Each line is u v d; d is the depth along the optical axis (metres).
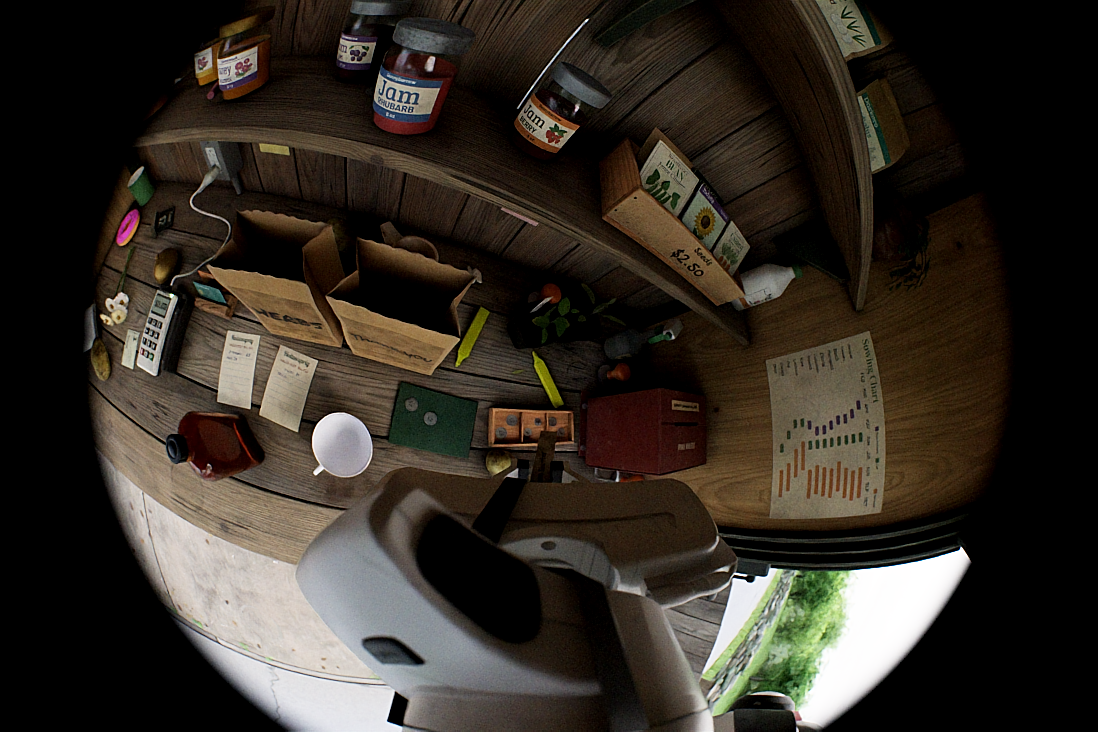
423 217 0.460
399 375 0.415
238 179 0.206
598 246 0.271
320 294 0.254
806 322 0.398
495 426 0.486
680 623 0.819
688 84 0.192
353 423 0.334
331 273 0.263
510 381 0.551
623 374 0.616
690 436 0.487
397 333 0.270
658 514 0.122
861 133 0.058
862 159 0.076
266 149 0.193
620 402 0.534
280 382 0.283
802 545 0.266
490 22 0.134
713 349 0.600
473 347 0.508
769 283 0.394
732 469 0.475
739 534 0.381
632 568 0.085
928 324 0.135
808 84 0.070
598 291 0.724
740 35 0.090
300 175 0.284
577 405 0.612
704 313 0.395
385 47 0.111
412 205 0.425
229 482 0.169
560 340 0.620
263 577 0.373
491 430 0.467
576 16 0.130
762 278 0.402
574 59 0.187
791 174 0.262
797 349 0.410
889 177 0.136
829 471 0.284
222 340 0.216
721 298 0.389
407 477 0.133
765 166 0.271
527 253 0.580
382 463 0.359
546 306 0.547
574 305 0.594
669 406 0.464
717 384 0.570
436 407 0.435
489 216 0.468
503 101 0.247
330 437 0.309
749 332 0.521
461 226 0.493
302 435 0.289
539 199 0.226
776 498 0.362
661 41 0.145
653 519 0.119
